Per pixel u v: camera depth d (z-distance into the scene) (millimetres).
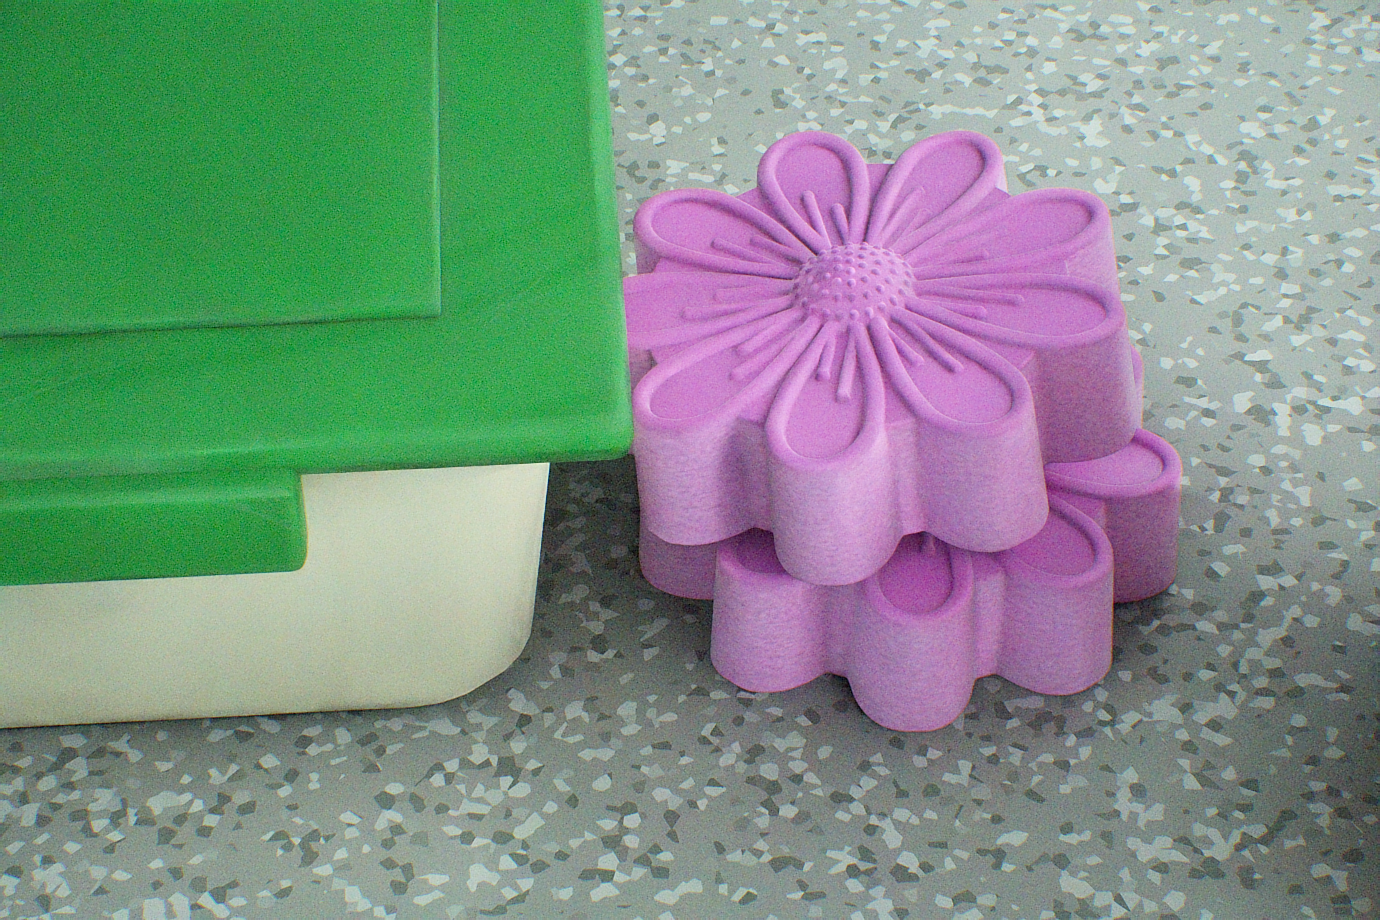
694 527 473
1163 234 561
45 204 459
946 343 471
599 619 496
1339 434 524
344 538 450
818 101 589
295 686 473
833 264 479
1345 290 550
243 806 470
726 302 484
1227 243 559
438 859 463
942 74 595
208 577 455
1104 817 467
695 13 609
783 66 597
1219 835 465
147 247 452
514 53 487
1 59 484
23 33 489
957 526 466
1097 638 480
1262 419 527
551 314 444
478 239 455
